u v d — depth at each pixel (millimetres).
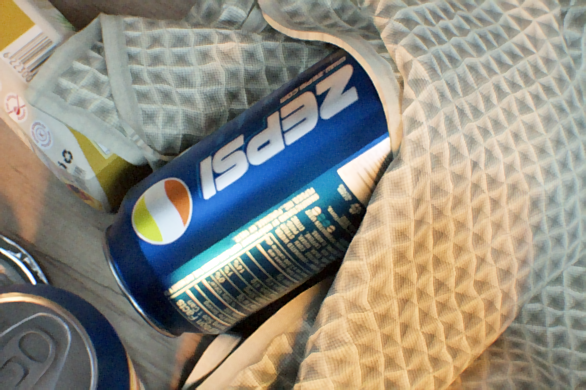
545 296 470
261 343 452
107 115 453
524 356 449
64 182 481
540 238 443
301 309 452
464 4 453
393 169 397
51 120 457
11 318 355
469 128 416
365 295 404
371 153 409
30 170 501
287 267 427
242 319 446
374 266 402
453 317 426
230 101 466
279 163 414
